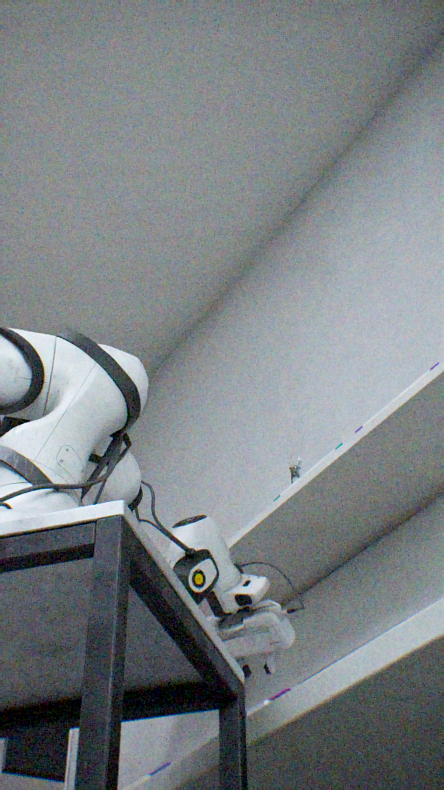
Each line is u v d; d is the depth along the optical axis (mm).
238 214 2792
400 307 2135
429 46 2391
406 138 2356
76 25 2341
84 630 1008
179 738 2365
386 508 1840
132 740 2577
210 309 3078
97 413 1186
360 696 997
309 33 2360
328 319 2396
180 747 2347
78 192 2728
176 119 2544
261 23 2339
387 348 2126
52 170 2669
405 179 2297
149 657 1061
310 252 2600
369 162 2479
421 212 2189
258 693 2129
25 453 1107
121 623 786
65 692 1130
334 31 2357
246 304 2851
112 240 2866
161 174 2680
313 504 1828
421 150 2277
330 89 2479
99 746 716
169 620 940
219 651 1052
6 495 1010
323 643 1981
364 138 2546
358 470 1742
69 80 2455
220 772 1047
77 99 2497
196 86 2469
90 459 1610
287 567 2013
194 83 2462
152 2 2297
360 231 2402
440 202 2135
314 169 2671
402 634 938
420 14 2327
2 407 1202
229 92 2483
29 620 989
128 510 853
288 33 2360
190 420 2929
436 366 1549
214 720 2252
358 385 2179
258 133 2579
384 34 2365
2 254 2907
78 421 1160
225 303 2989
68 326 3151
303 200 2744
